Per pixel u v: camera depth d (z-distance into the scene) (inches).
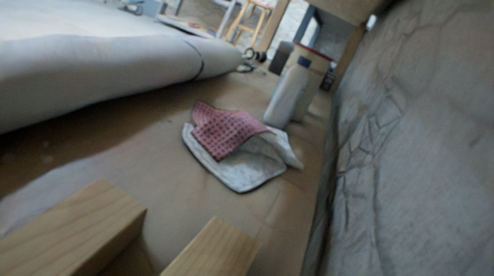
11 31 47.69
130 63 18.11
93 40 16.22
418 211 8.85
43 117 12.11
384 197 12.84
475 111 7.60
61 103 12.76
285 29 126.23
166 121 20.38
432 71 13.51
